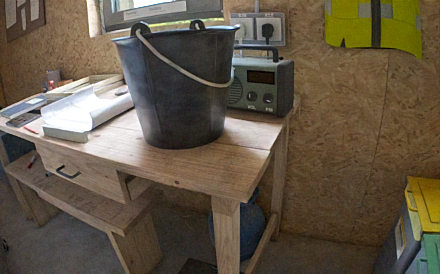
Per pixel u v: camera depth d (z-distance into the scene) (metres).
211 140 0.628
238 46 0.772
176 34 0.461
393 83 0.792
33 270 1.016
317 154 1.047
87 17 1.268
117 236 0.879
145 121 0.594
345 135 0.961
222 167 0.526
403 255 0.657
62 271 1.050
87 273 1.063
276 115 0.773
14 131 0.841
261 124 0.717
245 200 0.457
